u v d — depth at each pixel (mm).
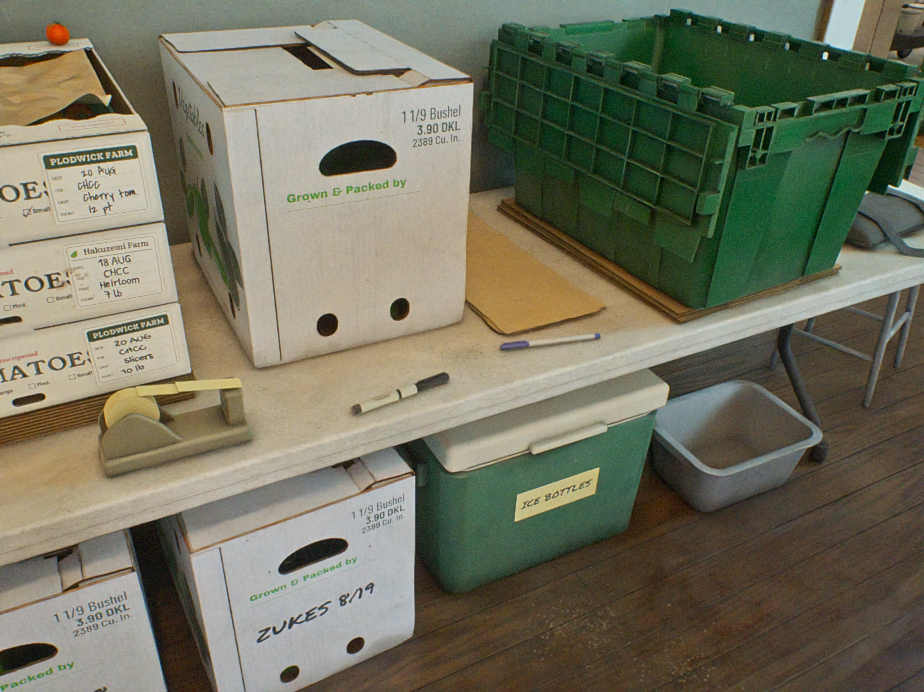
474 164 1610
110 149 806
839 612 1368
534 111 1323
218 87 938
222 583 1030
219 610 1050
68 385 906
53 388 899
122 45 1210
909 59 5073
